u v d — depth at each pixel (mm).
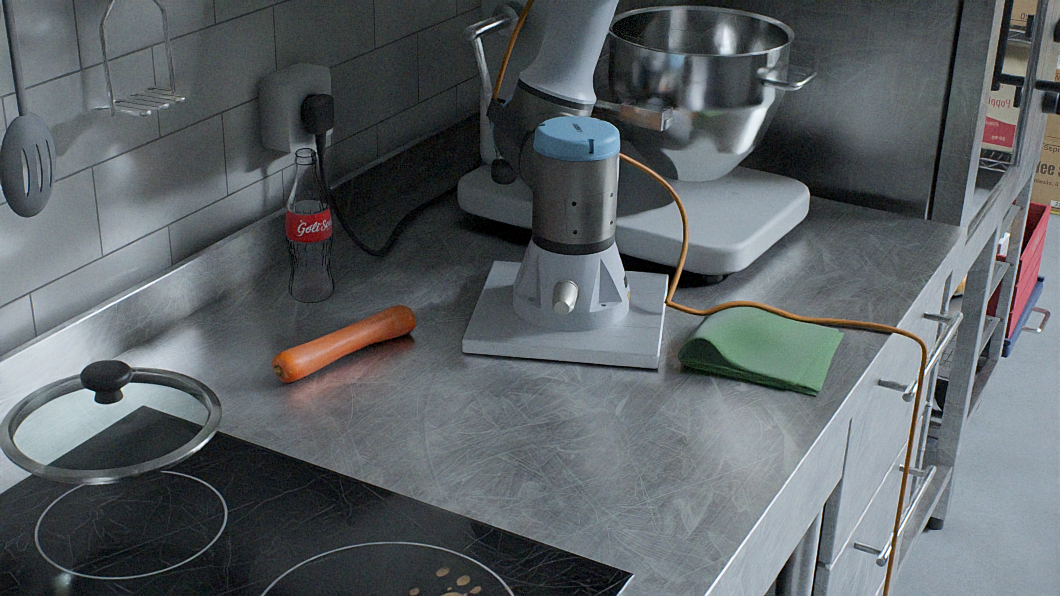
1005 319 3039
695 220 1707
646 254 1681
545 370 1465
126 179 1462
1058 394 3277
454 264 1699
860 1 1823
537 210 1495
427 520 1212
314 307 1586
